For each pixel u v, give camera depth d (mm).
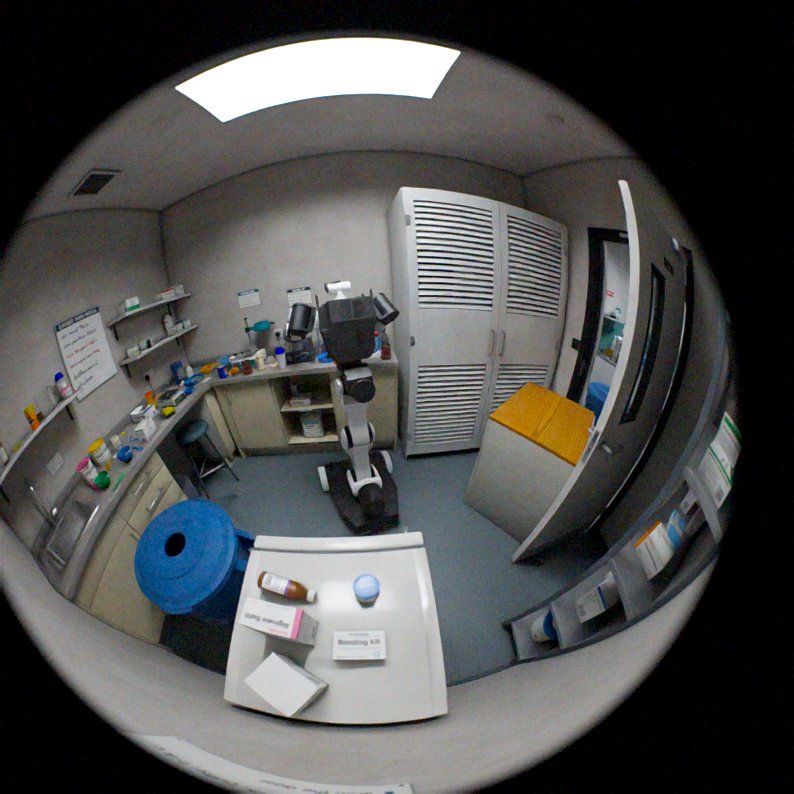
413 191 987
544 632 583
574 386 1427
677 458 415
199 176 993
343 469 1878
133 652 300
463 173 1225
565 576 975
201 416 1901
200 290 1843
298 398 2086
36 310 371
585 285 1047
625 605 203
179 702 145
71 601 274
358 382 1097
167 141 366
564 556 1098
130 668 165
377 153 1183
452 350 1573
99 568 549
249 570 611
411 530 1571
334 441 2224
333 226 1610
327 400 2143
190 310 1943
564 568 1026
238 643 409
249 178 1267
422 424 1921
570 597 542
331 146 1064
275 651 405
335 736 183
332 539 709
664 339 351
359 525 1470
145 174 563
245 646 405
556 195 860
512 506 1311
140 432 1100
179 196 1172
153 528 822
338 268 1825
